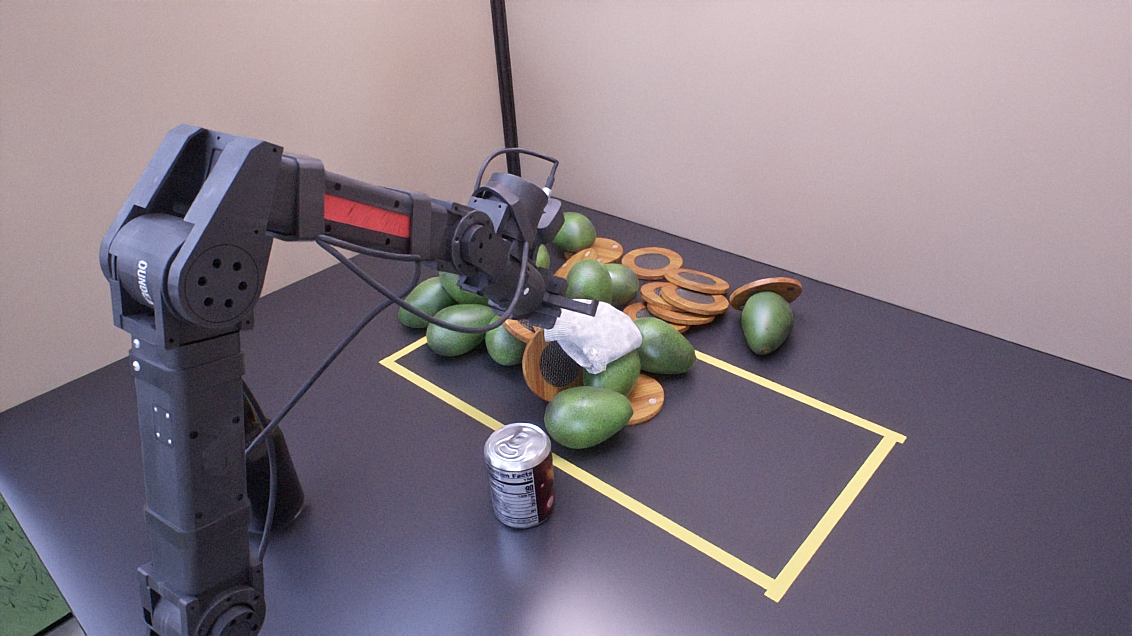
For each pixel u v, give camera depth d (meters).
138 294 0.437
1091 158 0.823
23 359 0.951
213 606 0.507
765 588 0.671
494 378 0.963
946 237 0.973
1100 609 0.635
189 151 0.480
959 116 0.897
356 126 1.203
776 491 0.771
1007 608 0.641
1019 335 0.964
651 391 0.911
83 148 0.922
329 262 1.252
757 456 0.817
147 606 0.522
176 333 0.433
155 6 0.929
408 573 0.705
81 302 0.981
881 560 0.691
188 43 0.972
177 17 0.952
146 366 0.453
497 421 0.889
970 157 0.909
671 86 1.161
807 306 1.075
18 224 0.897
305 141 1.145
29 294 0.931
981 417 0.853
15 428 0.922
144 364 0.454
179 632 0.506
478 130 1.402
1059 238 0.881
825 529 0.725
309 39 1.094
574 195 1.423
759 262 1.278
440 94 1.307
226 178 0.426
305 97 1.120
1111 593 0.648
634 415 0.874
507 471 0.698
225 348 0.467
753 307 0.971
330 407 0.928
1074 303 0.902
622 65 1.208
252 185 0.435
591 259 1.021
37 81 0.863
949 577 0.671
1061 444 0.809
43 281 0.938
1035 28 0.805
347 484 0.811
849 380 0.923
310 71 1.112
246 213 0.436
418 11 1.217
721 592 0.670
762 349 0.952
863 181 1.017
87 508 0.798
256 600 0.541
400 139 1.276
